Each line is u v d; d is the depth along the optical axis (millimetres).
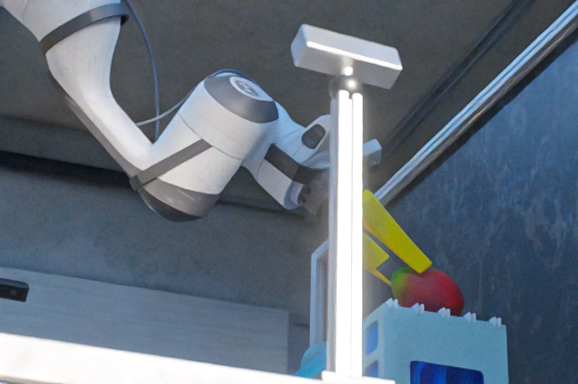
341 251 1122
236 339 4678
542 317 1901
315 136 1673
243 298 4807
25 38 4359
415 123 4322
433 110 4720
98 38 1674
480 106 2169
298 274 4926
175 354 4575
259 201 4937
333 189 1160
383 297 2407
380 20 4245
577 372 1792
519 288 1975
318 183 1682
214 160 1636
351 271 1120
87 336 4494
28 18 1679
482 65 4465
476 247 2122
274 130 1695
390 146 4530
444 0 4148
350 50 1208
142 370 981
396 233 1621
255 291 4836
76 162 4806
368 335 1586
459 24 4259
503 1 4148
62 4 1656
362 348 1573
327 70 1210
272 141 1694
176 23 4274
